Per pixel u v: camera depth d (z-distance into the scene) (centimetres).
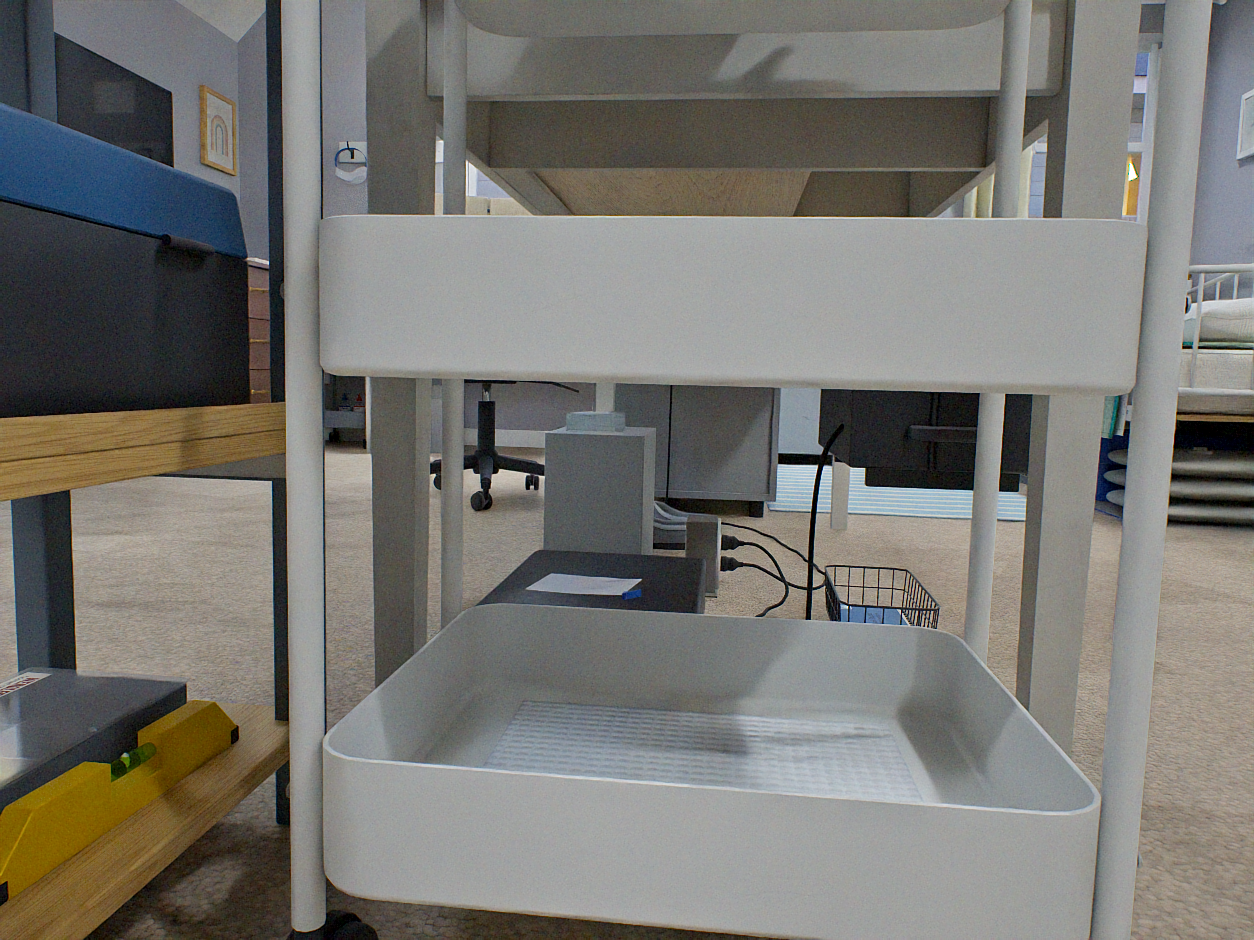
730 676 78.1
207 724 65.7
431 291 44.4
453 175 73.0
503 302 44.0
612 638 79.0
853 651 76.6
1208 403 238.7
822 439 116.2
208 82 433.8
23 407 46.6
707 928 46.0
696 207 142.8
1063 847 43.5
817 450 398.0
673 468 246.6
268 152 69.7
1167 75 42.1
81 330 50.5
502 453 420.9
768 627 77.3
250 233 466.3
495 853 46.9
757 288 42.6
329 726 96.0
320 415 48.9
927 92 78.8
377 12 81.7
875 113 106.7
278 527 72.6
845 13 68.1
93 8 354.7
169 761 61.6
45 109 73.3
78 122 339.3
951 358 41.8
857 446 90.8
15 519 75.2
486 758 65.5
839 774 64.0
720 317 42.9
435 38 83.0
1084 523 79.2
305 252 47.4
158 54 395.6
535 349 44.1
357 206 458.4
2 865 48.2
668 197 135.3
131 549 184.1
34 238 46.9
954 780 63.9
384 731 59.0
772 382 43.0
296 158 46.8
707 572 158.0
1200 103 41.8
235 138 454.5
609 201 139.7
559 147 111.4
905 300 41.8
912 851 44.3
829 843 44.7
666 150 109.9
